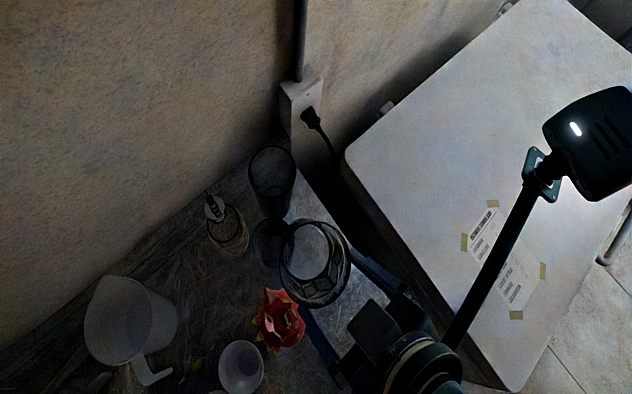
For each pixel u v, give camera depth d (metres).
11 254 0.352
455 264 0.679
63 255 0.418
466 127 0.807
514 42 0.952
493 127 0.820
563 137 0.285
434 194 0.730
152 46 0.306
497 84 0.877
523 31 0.977
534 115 0.856
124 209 0.455
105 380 0.516
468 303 0.439
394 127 0.778
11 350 0.454
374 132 0.766
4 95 0.239
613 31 1.890
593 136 0.271
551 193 0.393
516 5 1.022
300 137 0.768
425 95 0.825
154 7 0.279
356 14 0.549
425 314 0.232
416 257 0.678
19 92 0.244
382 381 0.207
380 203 0.708
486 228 0.716
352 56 0.658
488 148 0.794
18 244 0.349
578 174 0.281
